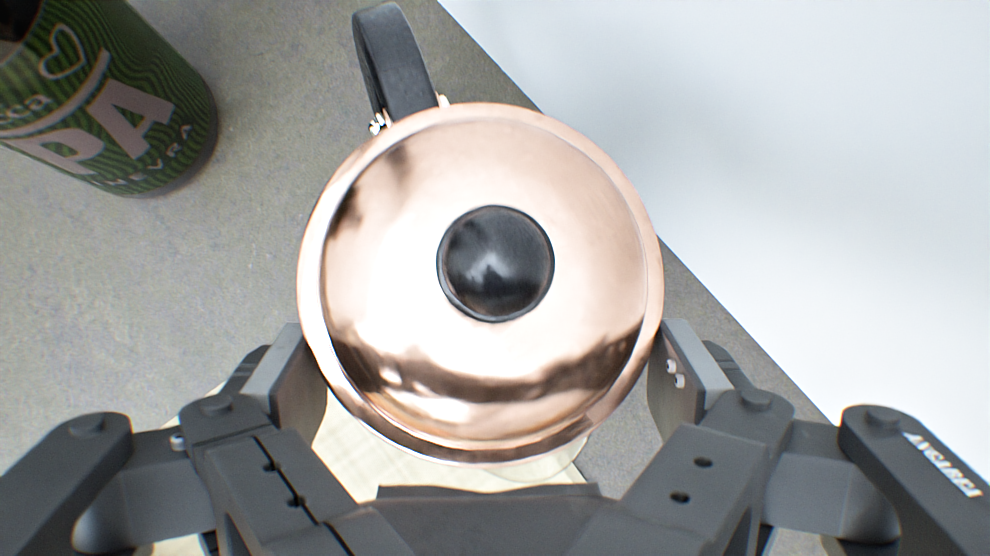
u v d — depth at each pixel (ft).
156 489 0.379
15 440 0.921
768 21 0.470
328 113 0.968
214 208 0.953
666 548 0.251
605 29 0.658
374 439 0.928
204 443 0.363
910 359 0.652
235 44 0.972
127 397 0.930
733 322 0.965
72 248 0.943
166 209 0.951
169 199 0.952
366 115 0.970
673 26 0.565
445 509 0.318
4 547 0.289
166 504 0.384
